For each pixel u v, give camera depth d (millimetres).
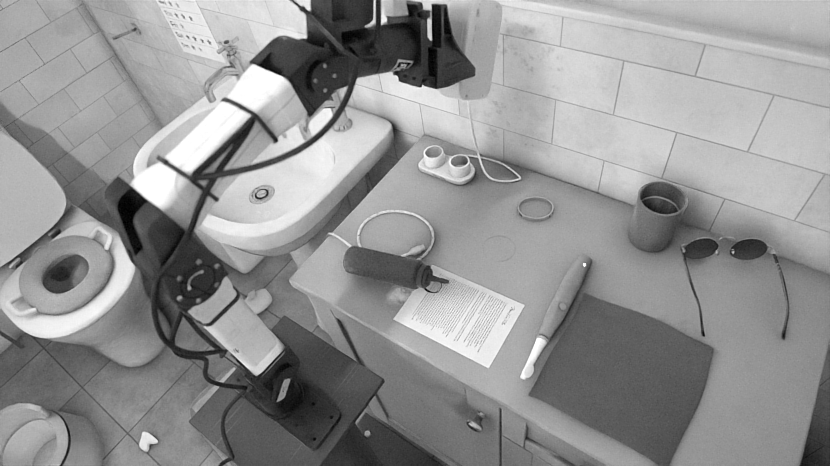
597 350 755
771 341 728
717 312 769
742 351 726
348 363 856
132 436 1655
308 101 546
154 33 1565
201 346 1838
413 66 643
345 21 546
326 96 563
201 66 1537
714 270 815
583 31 745
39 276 1555
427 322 832
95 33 1789
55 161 1841
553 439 747
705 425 671
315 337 897
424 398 1040
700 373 710
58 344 1937
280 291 1944
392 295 875
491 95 941
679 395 696
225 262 2063
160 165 494
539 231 916
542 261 875
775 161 711
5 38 1575
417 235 952
